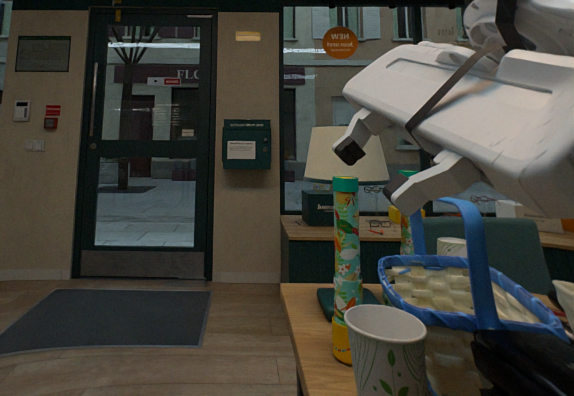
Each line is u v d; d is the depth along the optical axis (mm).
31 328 2097
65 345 1918
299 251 2317
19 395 1650
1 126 2975
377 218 2914
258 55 3050
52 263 2821
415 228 601
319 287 774
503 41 277
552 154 173
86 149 2977
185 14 3145
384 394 363
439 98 246
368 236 2336
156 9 3144
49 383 1680
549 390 283
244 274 2792
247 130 2728
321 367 497
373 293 744
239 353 1844
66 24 3096
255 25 3088
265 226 2853
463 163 217
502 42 279
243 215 2865
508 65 226
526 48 253
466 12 289
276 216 2863
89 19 3132
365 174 630
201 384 1617
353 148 300
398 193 228
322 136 673
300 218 2875
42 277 2796
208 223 2887
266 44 3063
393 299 468
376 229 2533
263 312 2298
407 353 362
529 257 1159
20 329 2098
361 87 334
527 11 239
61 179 2912
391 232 2448
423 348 374
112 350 1868
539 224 2605
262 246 2832
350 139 302
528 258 1159
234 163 2693
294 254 2320
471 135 213
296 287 773
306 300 708
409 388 361
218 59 3047
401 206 229
